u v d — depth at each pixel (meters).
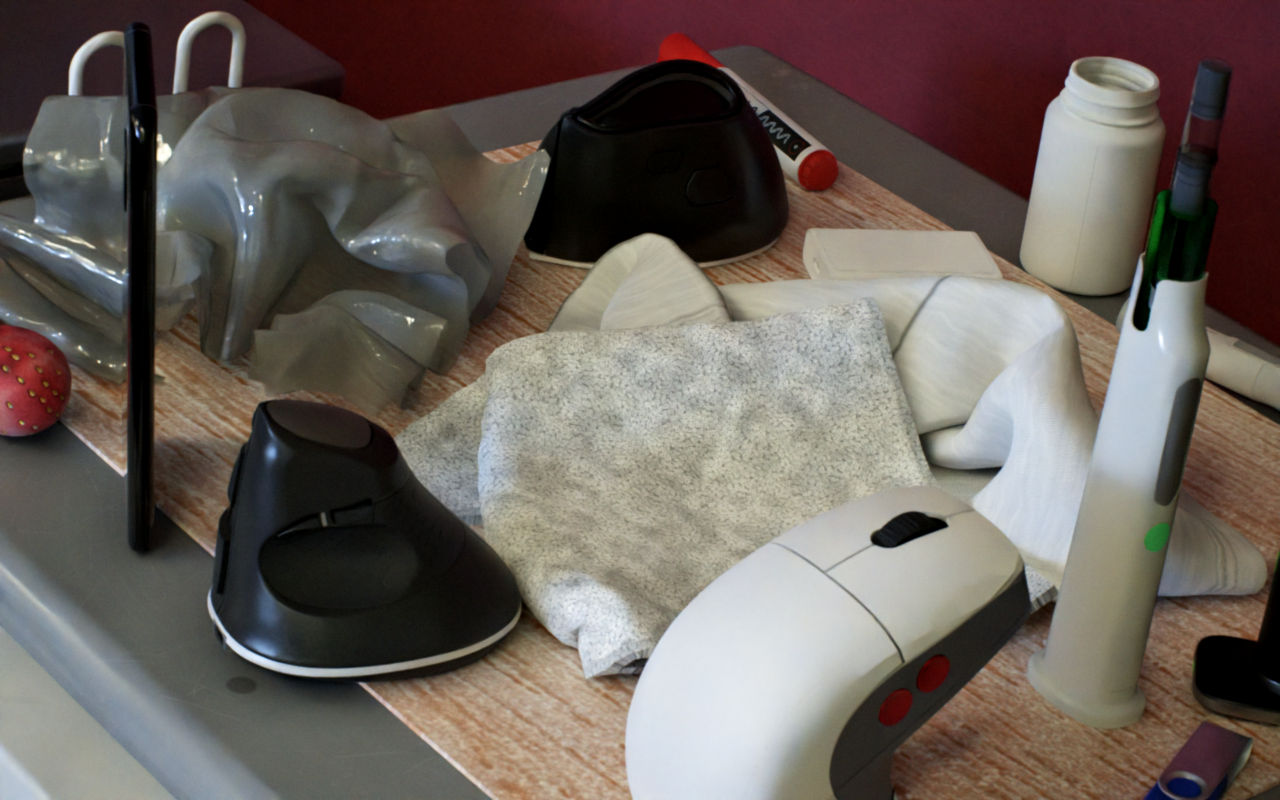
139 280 0.990
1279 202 1.418
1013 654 1.054
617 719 0.996
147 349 1.005
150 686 0.987
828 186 1.341
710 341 1.125
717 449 1.114
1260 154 1.420
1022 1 1.513
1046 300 1.140
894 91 1.595
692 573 1.062
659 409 1.117
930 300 1.151
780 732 0.899
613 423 1.110
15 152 1.533
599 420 1.109
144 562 1.045
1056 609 1.028
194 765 0.961
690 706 0.913
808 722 0.900
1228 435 1.202
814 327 1.134
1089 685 1.020
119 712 0.988
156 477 1.088
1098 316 1.275
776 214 1.284
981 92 1.548
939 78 1.569
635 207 1.245
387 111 1.941
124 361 1.047
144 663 0.995
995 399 1.104
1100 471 0.997
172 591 1.032
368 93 1.953
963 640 0.926
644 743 0.928
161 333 1.175
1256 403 1.231
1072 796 0.987
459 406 1.121
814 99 1.433
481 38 1.851
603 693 1.007
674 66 1.259
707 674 0.913
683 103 1.255
